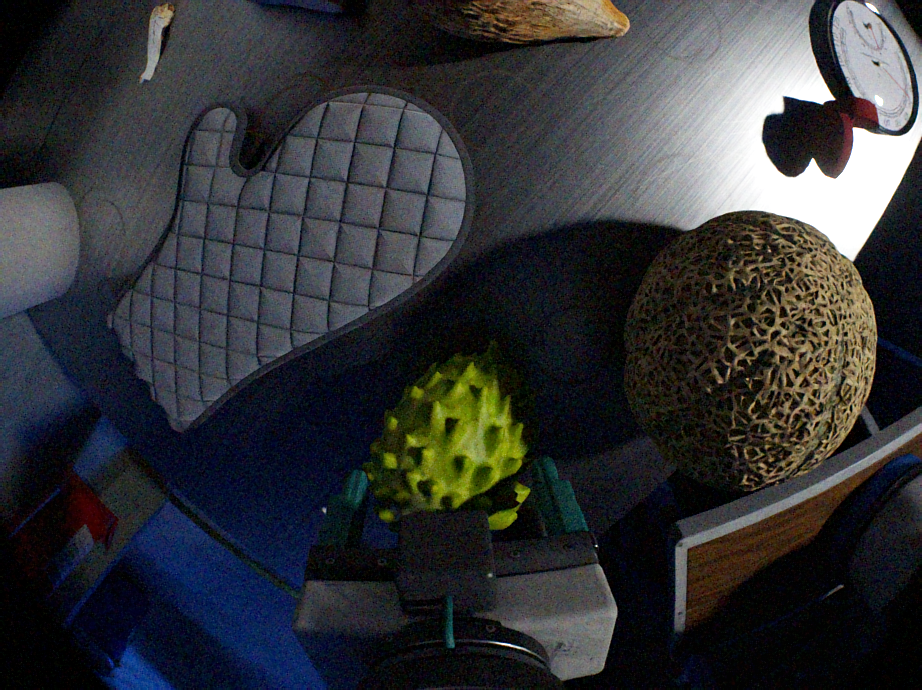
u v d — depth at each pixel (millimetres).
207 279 280
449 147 264
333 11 256
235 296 283
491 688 100
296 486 348
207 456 346
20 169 263
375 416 330
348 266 276
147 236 301
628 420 326
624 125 277
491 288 305
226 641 1632
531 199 291
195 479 354
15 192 225
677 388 194
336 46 268
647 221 292
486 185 290
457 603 136
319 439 336
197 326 289
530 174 287
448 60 270
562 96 274
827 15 230
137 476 1339
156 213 297
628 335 242
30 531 541
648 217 291
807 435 166
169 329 290
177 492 1391
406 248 273
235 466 347
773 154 275
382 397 326
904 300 1143
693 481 795
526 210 293
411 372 321
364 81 274
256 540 367
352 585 152
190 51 265
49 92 242
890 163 267
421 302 309
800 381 161
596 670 144
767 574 400
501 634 125
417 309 310
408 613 137
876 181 273
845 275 171
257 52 268
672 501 474
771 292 172
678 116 273
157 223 299
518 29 217
